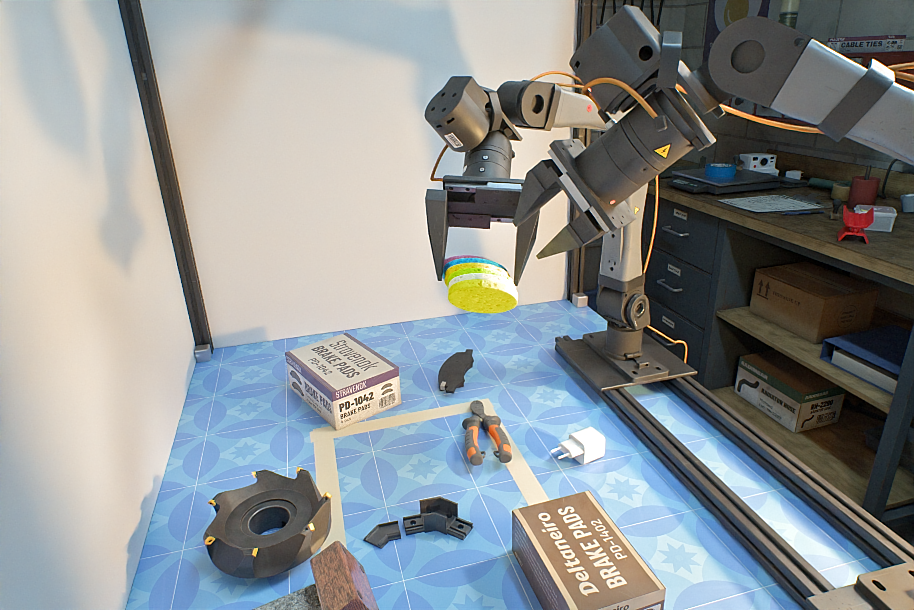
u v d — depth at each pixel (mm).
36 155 606
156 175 1113
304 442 964
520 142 1312
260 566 688
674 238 2431
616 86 514
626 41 506
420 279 1366
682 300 2434
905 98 420
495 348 1252
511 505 813
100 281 740
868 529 711
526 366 1175
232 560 686
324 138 1200
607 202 559
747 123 2813
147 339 909
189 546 763
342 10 1125
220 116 1135
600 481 852
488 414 1021
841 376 1775
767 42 451
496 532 768
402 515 802
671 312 2524
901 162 2126
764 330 2081
